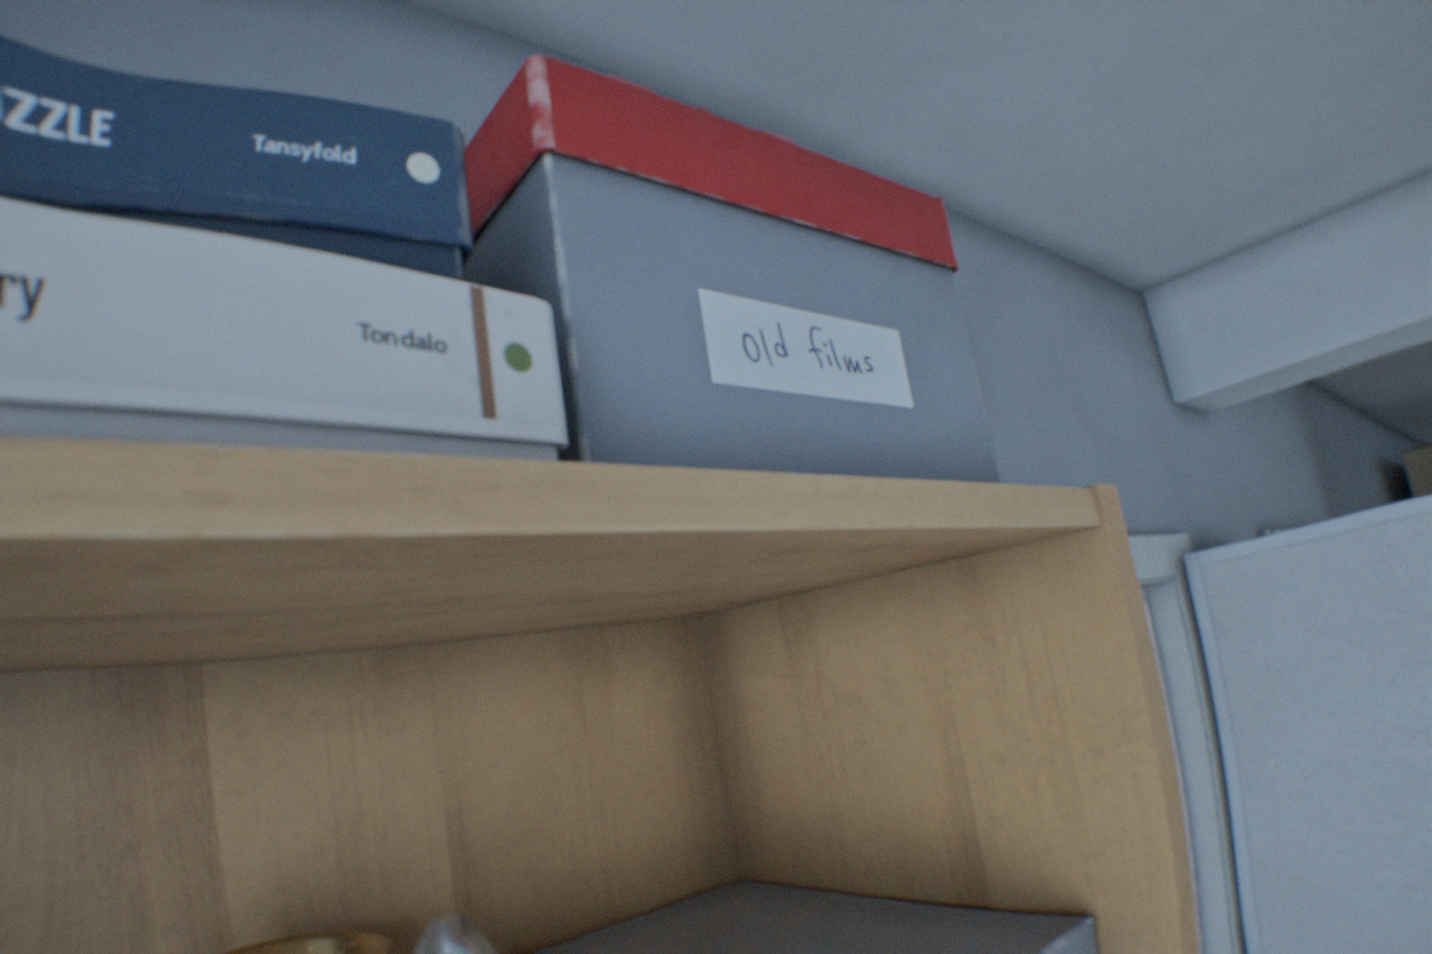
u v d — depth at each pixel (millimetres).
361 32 525
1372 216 1029
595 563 236
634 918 465
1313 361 1128
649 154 286
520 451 209
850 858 447
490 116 290
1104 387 1113
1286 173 947
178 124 179
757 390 293
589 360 252
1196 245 1148
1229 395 1267
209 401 160
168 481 136
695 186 296
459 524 167
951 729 400
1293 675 975
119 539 130
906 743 420
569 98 270
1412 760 863
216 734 360
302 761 380
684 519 205
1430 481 2491
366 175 204
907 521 262
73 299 145
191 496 138
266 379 169
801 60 683
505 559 206
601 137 274
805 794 473
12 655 257
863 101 748
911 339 358
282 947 320
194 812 344
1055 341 1052
